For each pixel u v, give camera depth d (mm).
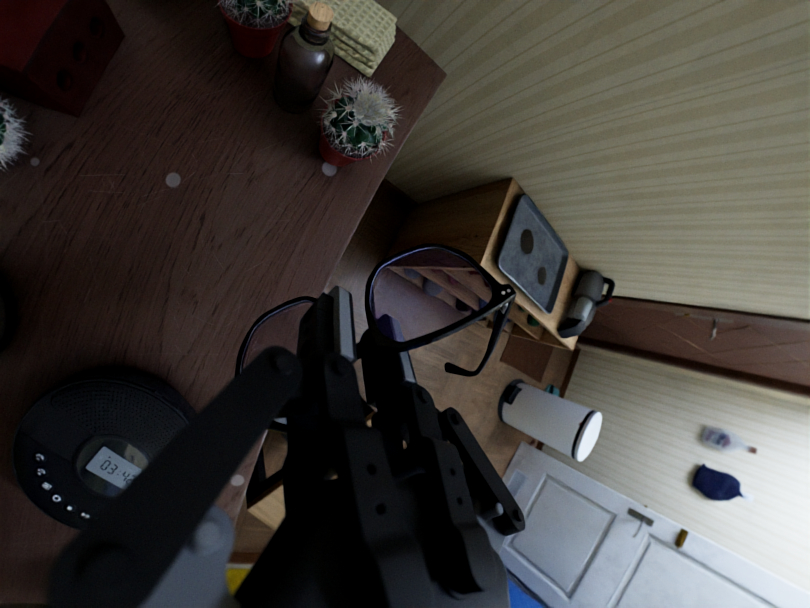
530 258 789
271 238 210
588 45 307
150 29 124
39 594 106
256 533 932
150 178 149
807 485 755
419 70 260
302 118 206
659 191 486
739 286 563
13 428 105
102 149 126
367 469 57
